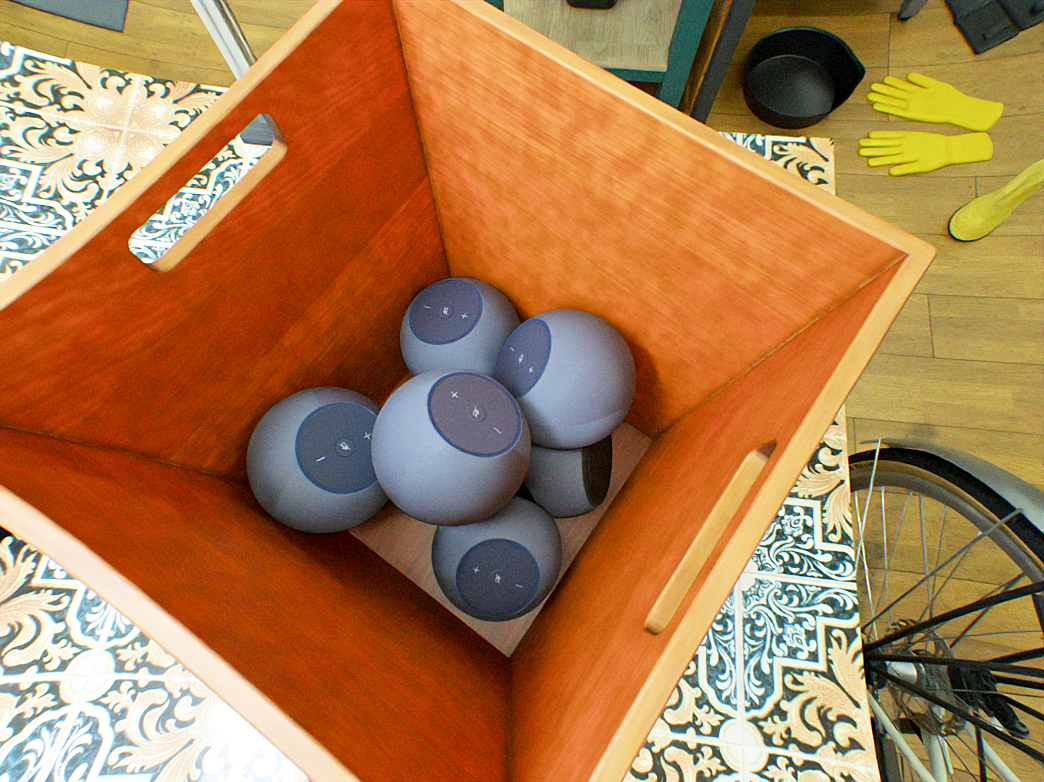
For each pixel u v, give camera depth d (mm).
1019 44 1802
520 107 314
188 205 639
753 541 213
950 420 1493
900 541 1408
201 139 266
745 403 322
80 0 1864
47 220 633
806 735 491
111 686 505
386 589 422
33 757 494
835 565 529
